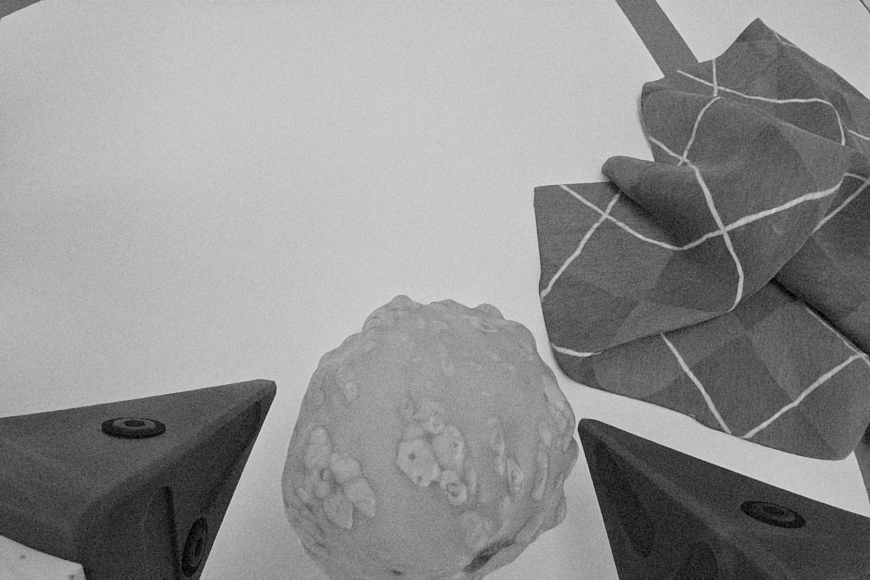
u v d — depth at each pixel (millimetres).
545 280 159
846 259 135
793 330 148
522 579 125
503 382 79
